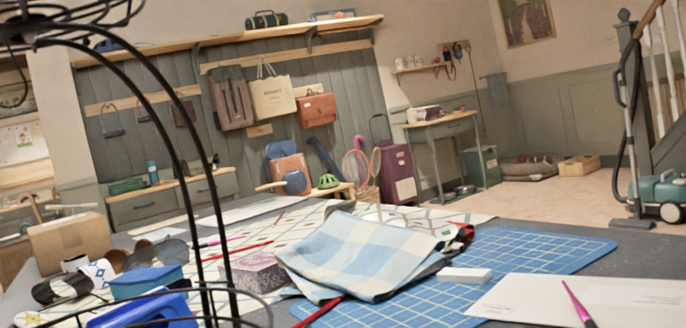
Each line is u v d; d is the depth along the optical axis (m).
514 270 0.581
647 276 0.479
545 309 0.460
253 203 1.602
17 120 6.503
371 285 0.599
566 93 4.807
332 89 4.473
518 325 0.450
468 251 0.690
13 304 0.932
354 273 0.648
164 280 0.715
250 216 1.378
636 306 0.420
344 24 4.385
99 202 3.489
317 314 0.570
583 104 4.667
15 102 6.476
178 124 3.767
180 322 0.580
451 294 0.555
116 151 3.637
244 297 0.705
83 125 3.437
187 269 0.939
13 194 6.471
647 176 2.992
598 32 4.323
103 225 1.236
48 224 1.300
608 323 0.405
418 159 4.924
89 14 0.421
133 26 3.697
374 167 4.672
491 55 5.380
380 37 4.722
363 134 4.617
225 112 3.828
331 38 4.463
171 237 1.340
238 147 4.079
